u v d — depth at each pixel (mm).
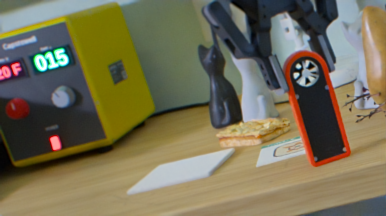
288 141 1039
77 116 1282
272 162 964
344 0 1458
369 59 969
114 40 1377
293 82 869
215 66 1222
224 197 877
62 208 1032
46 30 1248
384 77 962
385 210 1530
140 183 1021
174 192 955
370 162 852
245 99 1183
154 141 1297
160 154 1187
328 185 858
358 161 868
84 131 1288
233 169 983
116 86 1343
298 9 878
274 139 1077
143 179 1038
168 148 1213
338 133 889
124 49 1407
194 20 1489
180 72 1518
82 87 1268
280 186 864
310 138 884
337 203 863
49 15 1508
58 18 1248
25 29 1253
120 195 1014
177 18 1491
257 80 1187
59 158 1384
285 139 1060
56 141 1290
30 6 1506
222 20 832
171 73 1520
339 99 1214
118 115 1326
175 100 1533
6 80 1274
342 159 893
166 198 939
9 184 1282
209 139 1194
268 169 938
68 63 1258
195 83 1521
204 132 1255
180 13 1488
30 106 1283
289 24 1350
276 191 865
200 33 1495
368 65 972
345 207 1534
